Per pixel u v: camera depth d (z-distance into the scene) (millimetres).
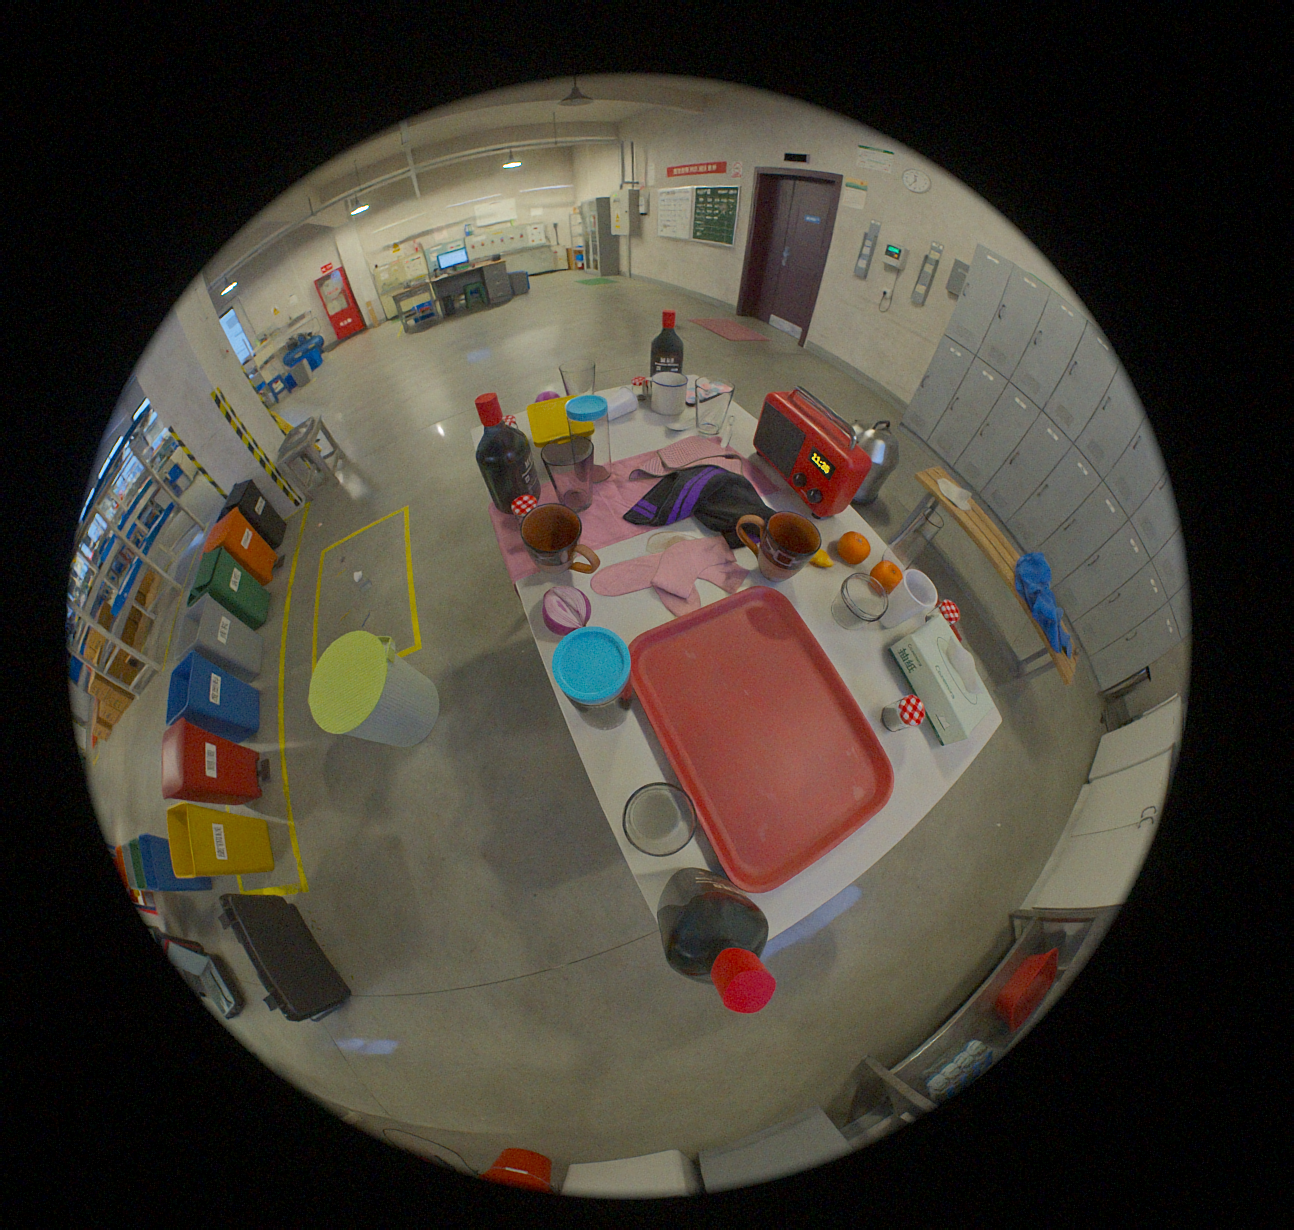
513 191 3538
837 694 444
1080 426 684
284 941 540
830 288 2076
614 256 4522
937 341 1546
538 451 705
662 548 570
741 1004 139
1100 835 457
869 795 385
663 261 3744
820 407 493
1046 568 779
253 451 1264
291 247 1989
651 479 650
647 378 728
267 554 1479
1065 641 777
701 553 559
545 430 630
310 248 2365
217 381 777
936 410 1694
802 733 429
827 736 425
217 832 622
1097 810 580
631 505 617
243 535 1252
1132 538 566
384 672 866
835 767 406
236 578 1166
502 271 3676
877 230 1208
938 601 837
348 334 4712
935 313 1389
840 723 432
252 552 1331
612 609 520
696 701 453
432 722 1140
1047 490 1134
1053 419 861
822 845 352
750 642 489
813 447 515
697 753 423
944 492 1126
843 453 473
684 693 458
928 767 396
